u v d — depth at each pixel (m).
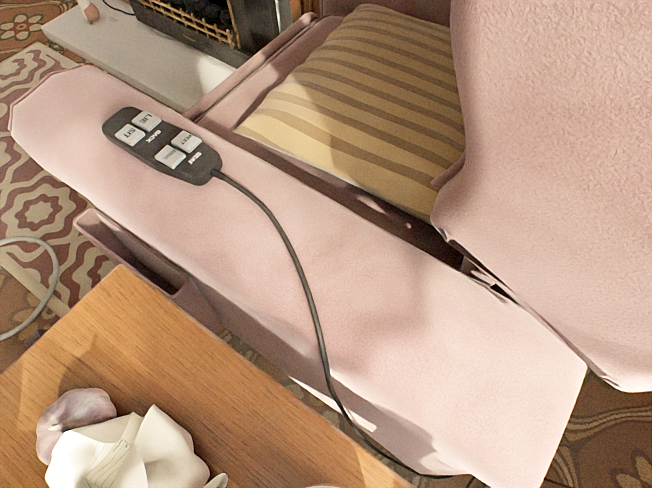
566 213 0.198
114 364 0.359
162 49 1.489
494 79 0.180
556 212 0.202
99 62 1.482
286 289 0.378
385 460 0.867
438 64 0.592
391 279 0.375
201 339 0.369
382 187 0.547
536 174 0.197
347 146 0.553
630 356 0.229
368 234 0.405
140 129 0.453
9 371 0.358
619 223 0.181
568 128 0.170
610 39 0.139
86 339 0.371
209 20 1.374
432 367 0.338
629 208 0.173
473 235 0.263
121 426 0.300
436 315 0.357
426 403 0.336
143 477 0.271
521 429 0.322
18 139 0.515
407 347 0.346
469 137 0.223
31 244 1.138
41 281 1.081
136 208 0.440
